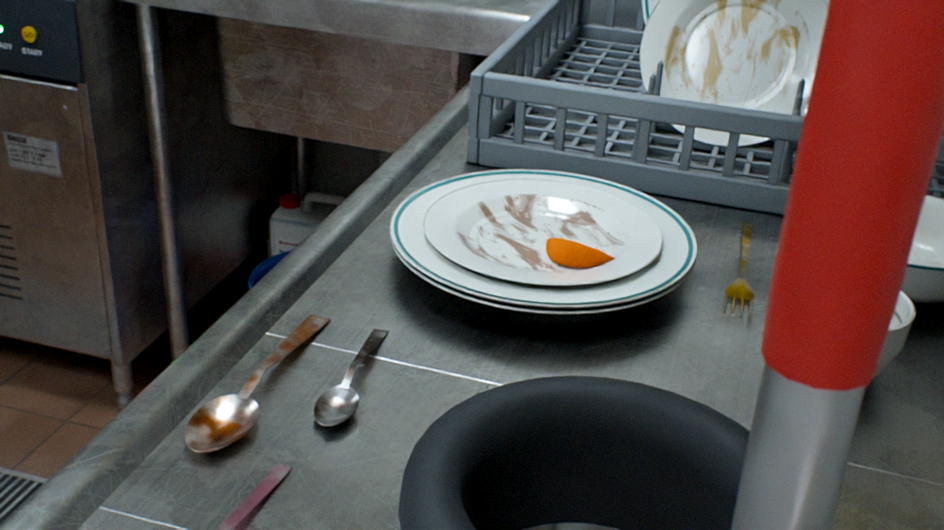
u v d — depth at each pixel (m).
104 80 1.896
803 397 0.262
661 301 0.901
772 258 0.982
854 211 0.239
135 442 0.681
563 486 0.769
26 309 2.126
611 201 1.001
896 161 0.233
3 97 1.915
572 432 0.747
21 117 1.923
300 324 0.831
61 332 2.126
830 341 0.252
